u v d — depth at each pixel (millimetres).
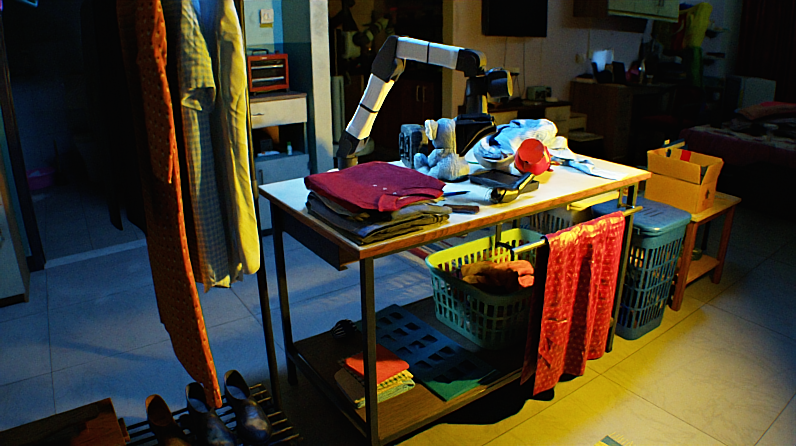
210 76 955
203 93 984
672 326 2204
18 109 4487
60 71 4618
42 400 1745
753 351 1976
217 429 1389
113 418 1277
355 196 1286
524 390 1849
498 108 4071
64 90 4692
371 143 4798
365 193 1308
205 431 1380
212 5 976
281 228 1682
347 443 1618
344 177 1437
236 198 1056
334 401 1587
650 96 4806
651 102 5090
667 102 5077
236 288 2632
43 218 3705
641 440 1568
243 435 1404
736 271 2694
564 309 1581
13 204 2652
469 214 1383
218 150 1082
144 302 2484
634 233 1974
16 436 1125
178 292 1148
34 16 4327
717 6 6328
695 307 2349
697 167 2102
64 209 3901
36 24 4360
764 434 1524
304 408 1778
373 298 1267
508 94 1367
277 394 1531
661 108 5036
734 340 2064
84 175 4919
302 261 2937
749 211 3647
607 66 4936
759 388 1749
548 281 1500
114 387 1850
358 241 1198
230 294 2571
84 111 4861
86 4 985
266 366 2009
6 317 2302
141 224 1085
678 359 1969
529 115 4517
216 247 1093
